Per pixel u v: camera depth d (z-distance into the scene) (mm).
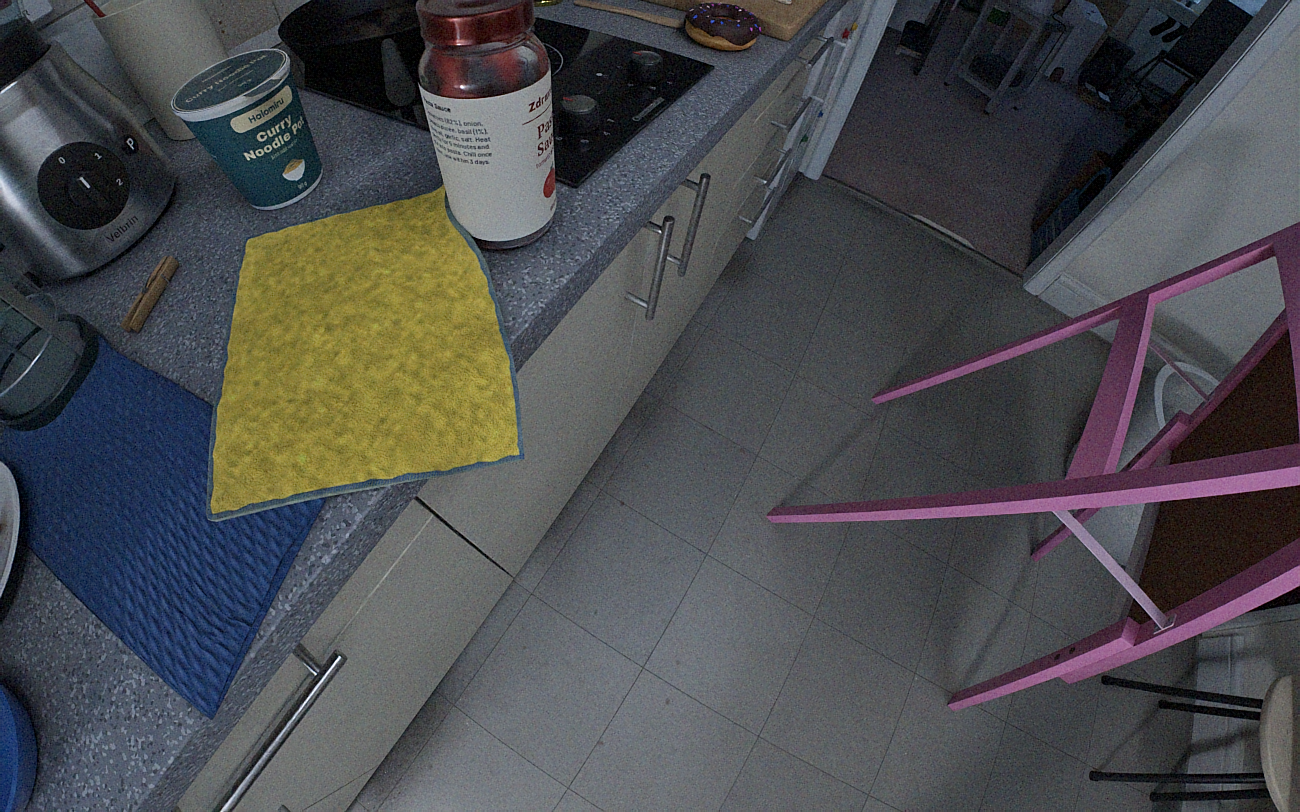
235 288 311
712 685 943
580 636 996
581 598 1038
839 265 1582
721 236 1030
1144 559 551
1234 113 764
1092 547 456
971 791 789
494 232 310
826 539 1108
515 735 886
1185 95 2870
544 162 284
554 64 476
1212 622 332
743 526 1126
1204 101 804
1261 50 624
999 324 1479
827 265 1579
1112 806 717
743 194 1016
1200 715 774
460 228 316
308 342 286
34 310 219
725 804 816
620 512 1141
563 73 464
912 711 894
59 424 244
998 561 1064
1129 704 839
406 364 280
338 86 459
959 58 2321
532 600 1033
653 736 890
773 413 1284
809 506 1003
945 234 1704
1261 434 397
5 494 211
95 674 181
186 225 353
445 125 244
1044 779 779
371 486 241
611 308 579
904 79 2460
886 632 989
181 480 238
